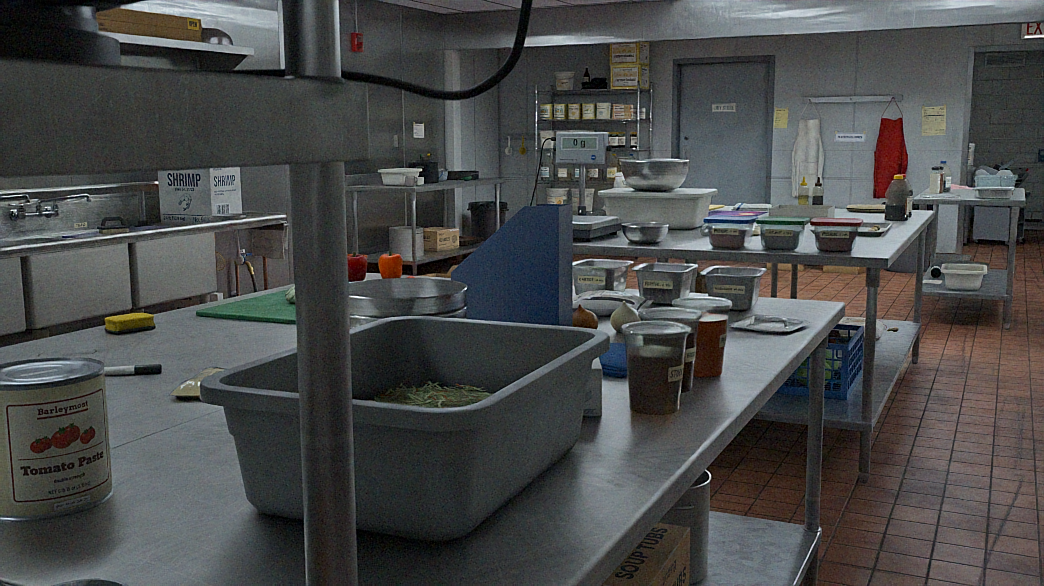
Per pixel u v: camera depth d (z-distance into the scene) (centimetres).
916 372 596.2
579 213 488.8
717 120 1122.0
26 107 51.3
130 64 595.6
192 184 591.0
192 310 285.7
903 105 1030.0
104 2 57.7
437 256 964.3
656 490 140.6
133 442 164.4
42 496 131.5
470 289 238.6
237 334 251.3
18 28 57.3
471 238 1085.1
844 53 1046.5
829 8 924.1
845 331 559.7
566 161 486.4
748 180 1117.0
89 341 244.3
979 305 818.1
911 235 474.3
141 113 58.0
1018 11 861.9
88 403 134.3
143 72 57.9
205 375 196.4
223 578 114.1
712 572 270.3
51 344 241.2
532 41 1050.1
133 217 597.2
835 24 923.9
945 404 527.3
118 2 58.4
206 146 62.7
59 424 131.4
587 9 1020.3
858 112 1048.8
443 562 117.7
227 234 677.2
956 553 343.6
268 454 127.5
